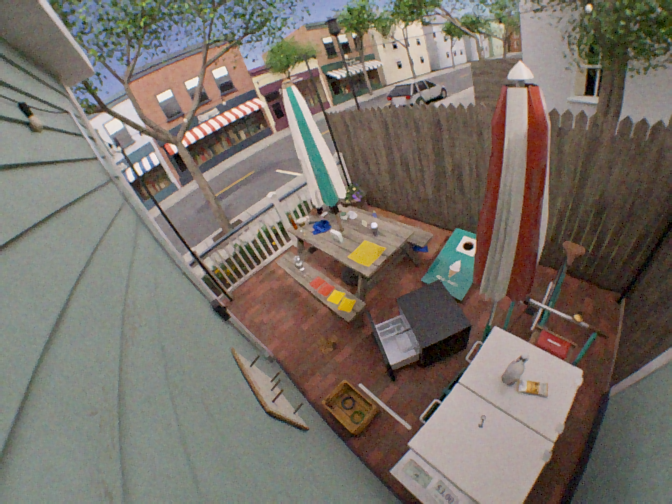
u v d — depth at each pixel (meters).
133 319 0.503
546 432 0.779
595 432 1.040
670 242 1.077
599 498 0.637
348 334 2.648
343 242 2.690
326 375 2.332
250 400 0.853
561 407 0.826
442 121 2.404
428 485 0.845
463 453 0.866
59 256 0.336
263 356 2.001
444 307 2.033
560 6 2.622
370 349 2.425
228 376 0.850
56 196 0.414
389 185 3.782
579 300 1.906
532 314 1.839
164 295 0.844
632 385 0.931
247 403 0.808
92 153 0.859
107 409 0.237
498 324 2.128
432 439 0.970
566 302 1.961
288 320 3.050
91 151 0.860
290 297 3.360
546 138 0.548
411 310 2.128
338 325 2.783
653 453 0.518
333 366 2.393
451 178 2.807
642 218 1.276
